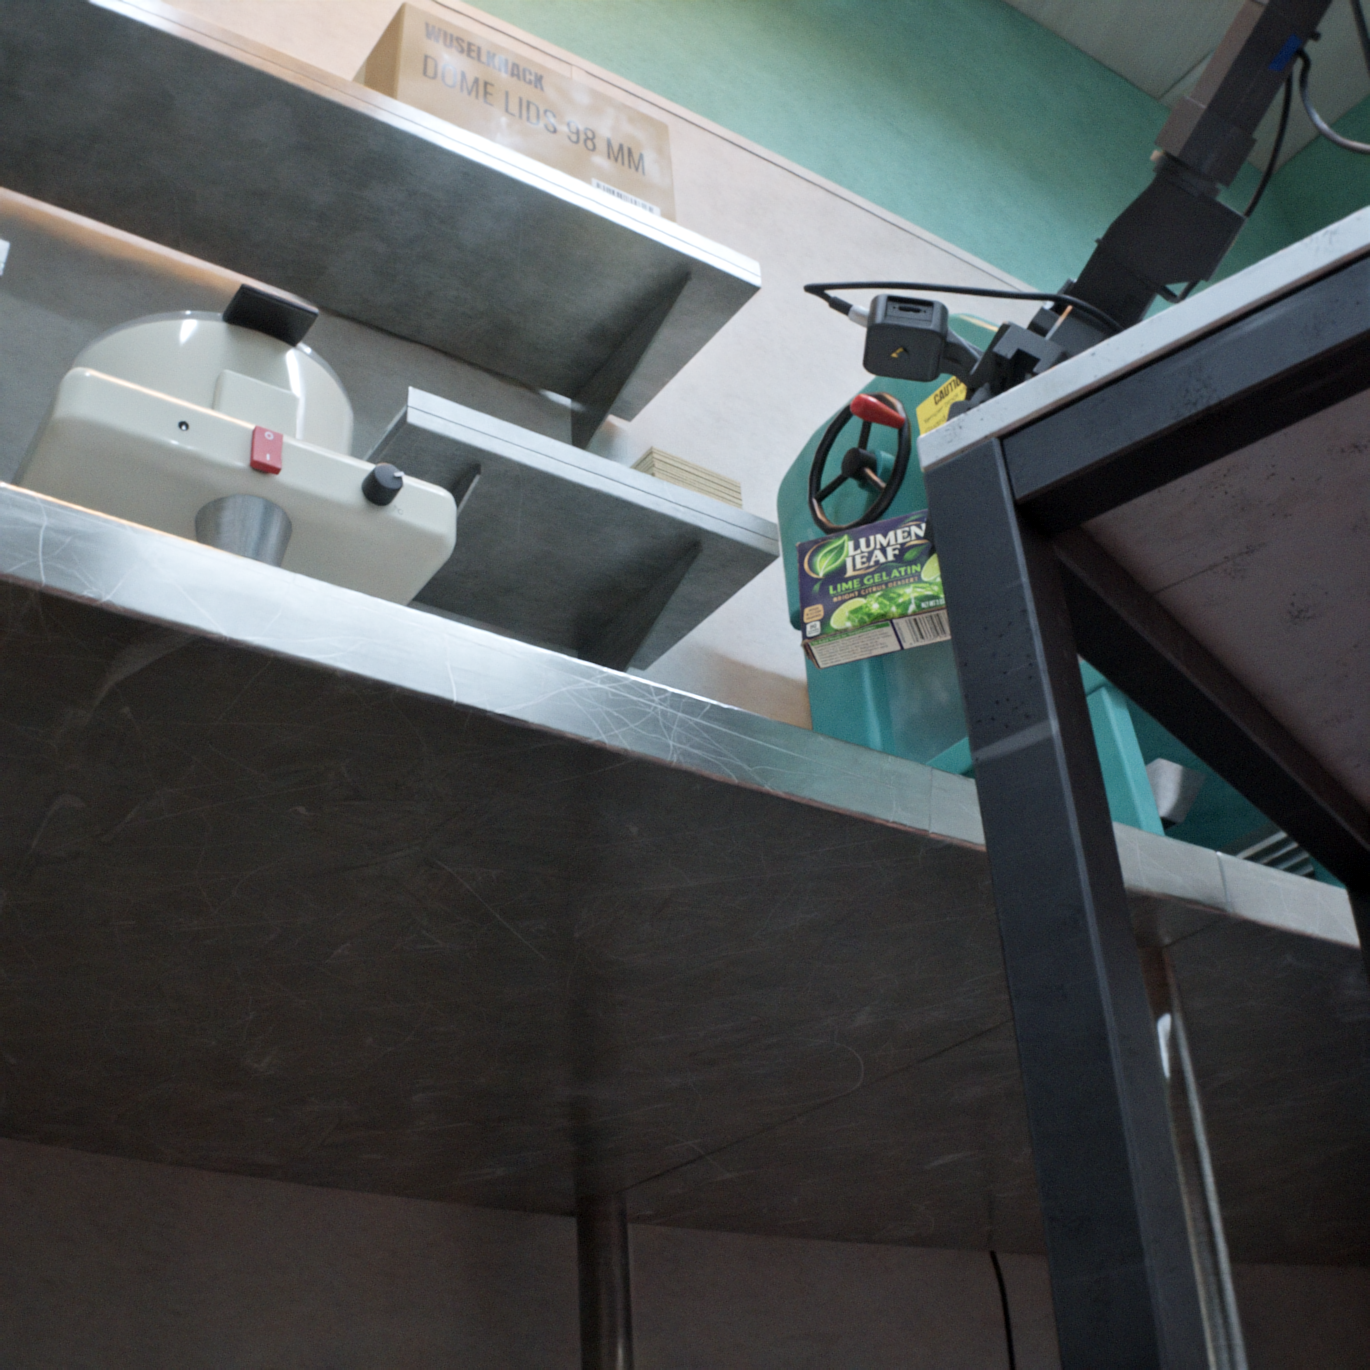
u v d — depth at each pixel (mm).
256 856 744
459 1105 1077
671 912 817
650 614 1585
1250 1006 1003
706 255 1711
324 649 616
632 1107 1097
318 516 1044
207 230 1623
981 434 565
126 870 752
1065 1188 435
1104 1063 443
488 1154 1184
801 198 2412
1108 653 630
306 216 1617
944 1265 1585
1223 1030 1040
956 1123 1179
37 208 1582
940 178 2702
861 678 1641
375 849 742
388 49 1660
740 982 905
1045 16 3325
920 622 850
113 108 1482
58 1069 997
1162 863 853
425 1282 1277
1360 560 636
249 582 611
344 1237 1258
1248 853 1671
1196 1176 827
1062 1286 423
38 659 597
